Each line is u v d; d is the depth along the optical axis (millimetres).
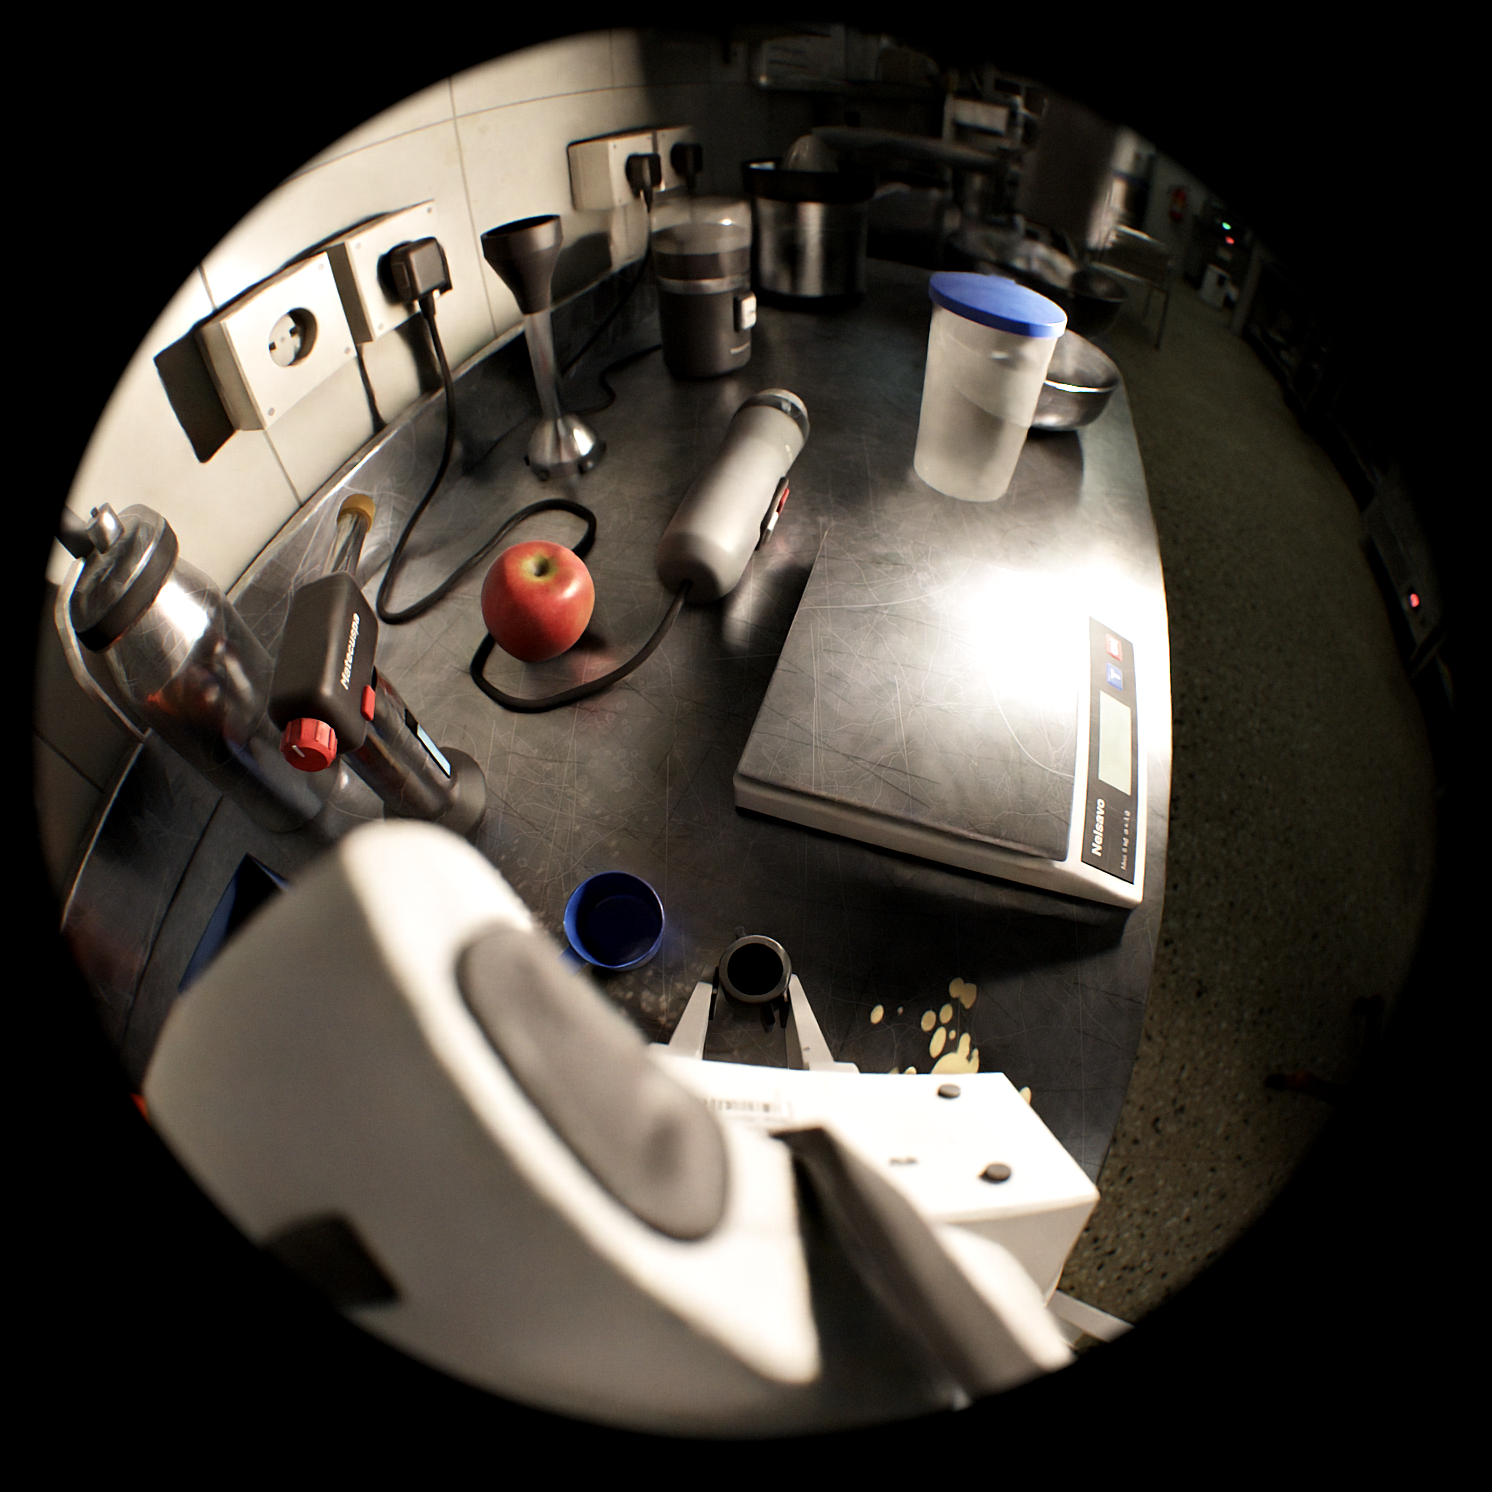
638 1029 278
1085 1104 246
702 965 295
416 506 458
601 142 399
